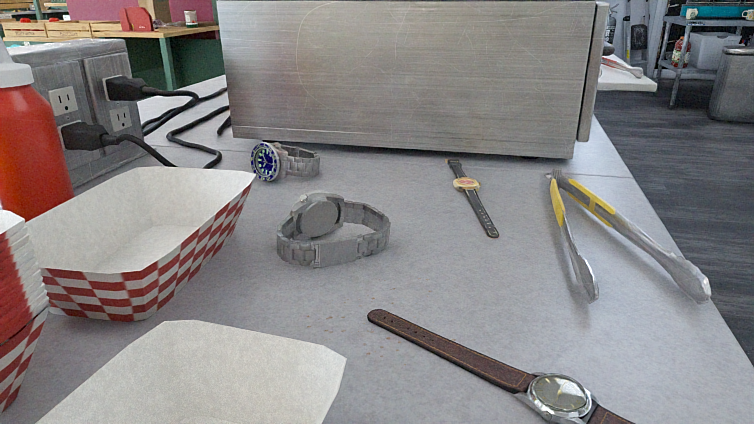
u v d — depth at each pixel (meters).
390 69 0.644
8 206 0.454
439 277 0.402
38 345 0.328
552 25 0.584
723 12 4.710
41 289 0.272
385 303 0.370
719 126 4.382
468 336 0.335
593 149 0.714
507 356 0.316
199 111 0.946
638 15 6.202
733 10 4.685
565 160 0.670
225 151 0.714
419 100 0.651
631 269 0.412
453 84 0.634
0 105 0.423
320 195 0.448
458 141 0.660
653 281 0.395
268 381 0.263
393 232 0.476
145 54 3.578
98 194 0.444
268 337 0.263
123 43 0.646
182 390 0.272
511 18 0.590
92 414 0.231
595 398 0.277
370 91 0.661
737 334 1.777
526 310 0.361
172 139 0.755
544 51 0.596
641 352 0.319
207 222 0.380
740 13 4.680
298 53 0.663
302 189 0.579
